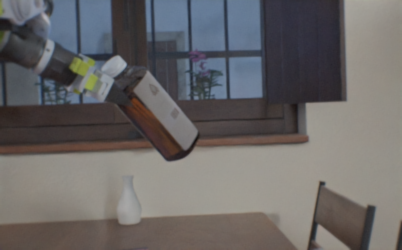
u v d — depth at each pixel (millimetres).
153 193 1571
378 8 1610
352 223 1090
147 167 1568
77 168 1553
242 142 1552
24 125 1637
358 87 1611
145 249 1151
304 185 1605
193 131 946
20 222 1544
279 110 1695
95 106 1652
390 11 1613
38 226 1426
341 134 1610
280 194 1600
